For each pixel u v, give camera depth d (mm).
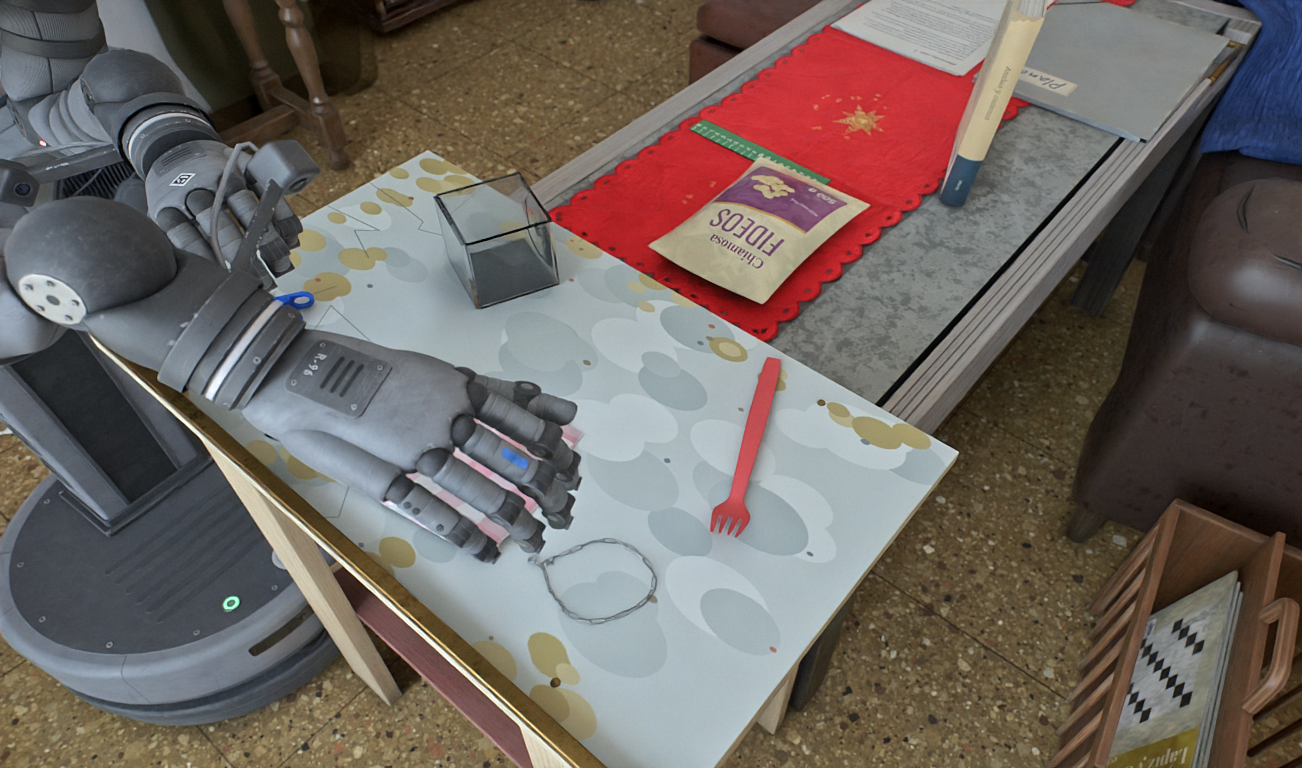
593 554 625
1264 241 964
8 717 1232
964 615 1351
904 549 1423
